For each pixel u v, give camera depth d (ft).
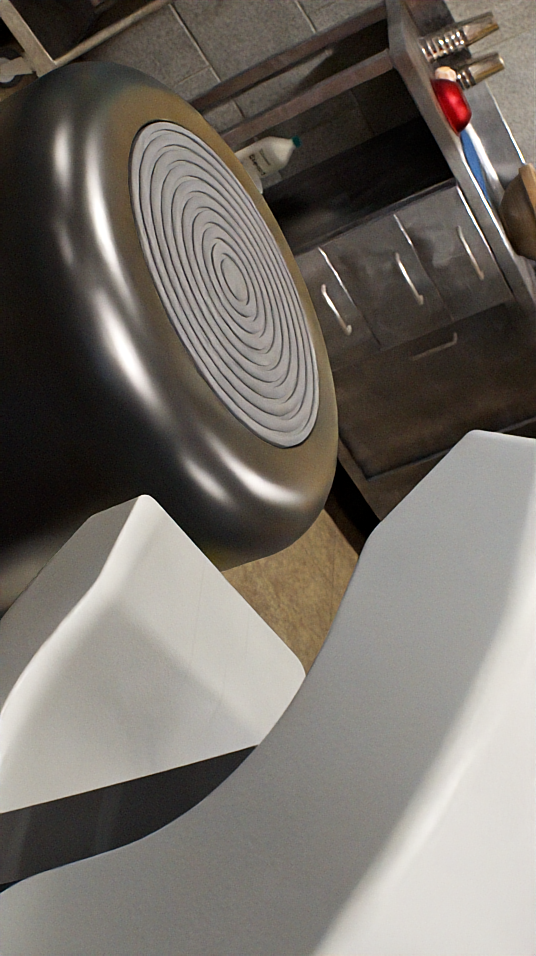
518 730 0.354
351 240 8.152
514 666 0.355
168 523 0.612
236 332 0.735
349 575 10.401
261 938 0.314
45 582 0.560
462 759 0.331
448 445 9.662
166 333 0.637
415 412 9.438
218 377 0.681
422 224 7.997
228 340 0.721
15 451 0.634
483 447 0.465
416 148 8.526
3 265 0.604
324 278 8.410
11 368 0.612
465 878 0.336
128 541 0.565
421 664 0.367
